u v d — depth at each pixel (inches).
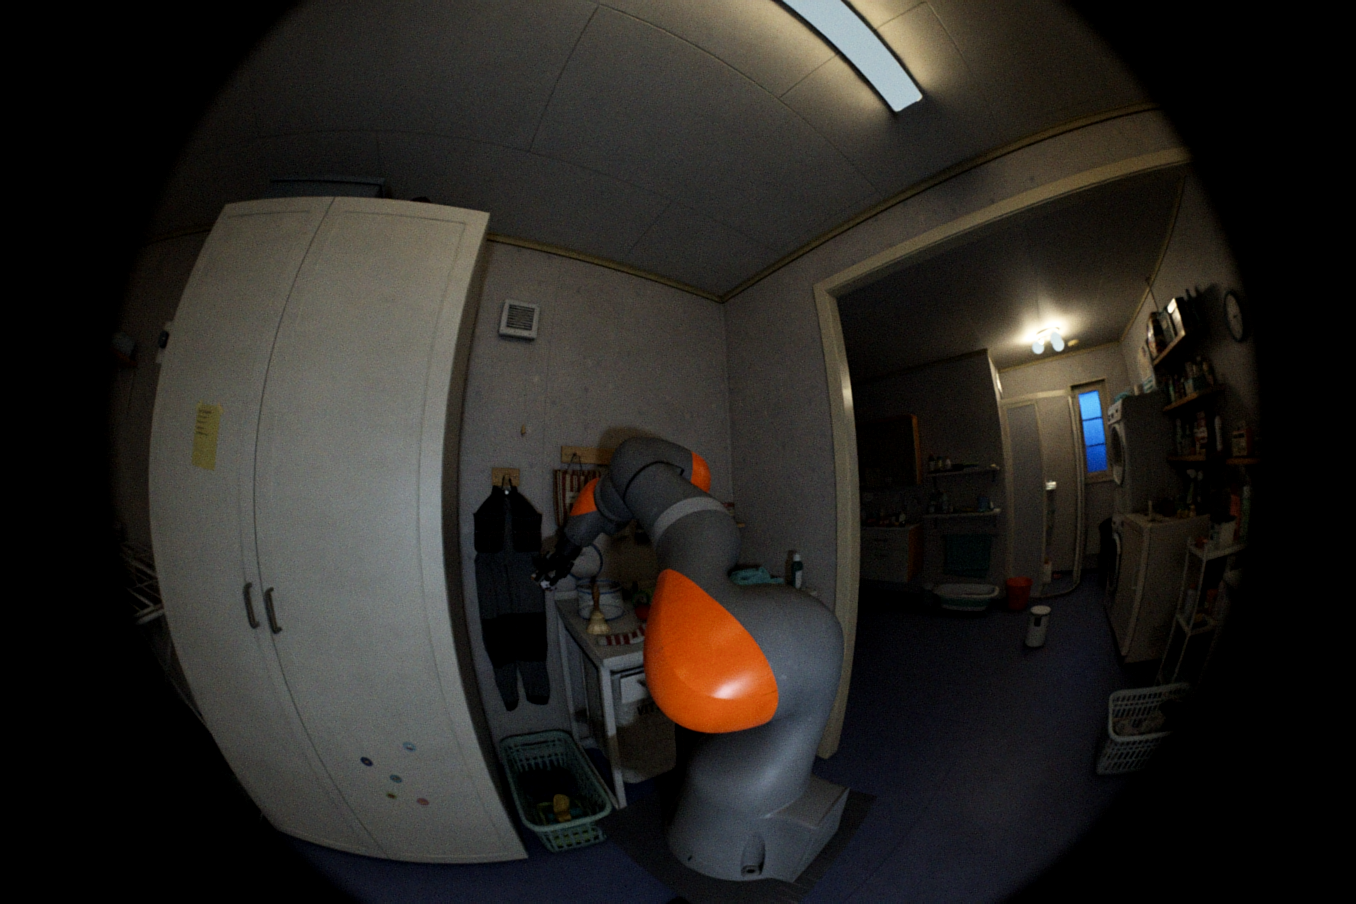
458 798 16.18
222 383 11.41
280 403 15.99
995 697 38.51
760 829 8.45
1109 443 68.92
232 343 12.10
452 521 34.36
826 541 50.99
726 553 16.94
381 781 12.13
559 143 34.10
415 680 19.00
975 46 11.11
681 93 28.02
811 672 10.73
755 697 9.82
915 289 67.92
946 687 50.24
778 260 62.86
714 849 8.22
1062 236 33.87
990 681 44.72
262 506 13.76
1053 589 72.43
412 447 23.36
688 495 20.70
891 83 20.50
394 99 18.52
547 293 55.30
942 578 103.55
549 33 17.66
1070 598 59.56
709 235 56.35
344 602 17.18
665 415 65.36
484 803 17.44
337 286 19.65
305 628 13.96
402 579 20.90
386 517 21.15
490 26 14.52
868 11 13.01
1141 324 38.35
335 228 18.93
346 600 17.35
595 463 55.66
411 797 13.17
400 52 12.55
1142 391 36.01
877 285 68.79
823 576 50.41
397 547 21.24
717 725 9.72
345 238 19.78
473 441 45.74
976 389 100.37
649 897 13.42
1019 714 29.33
